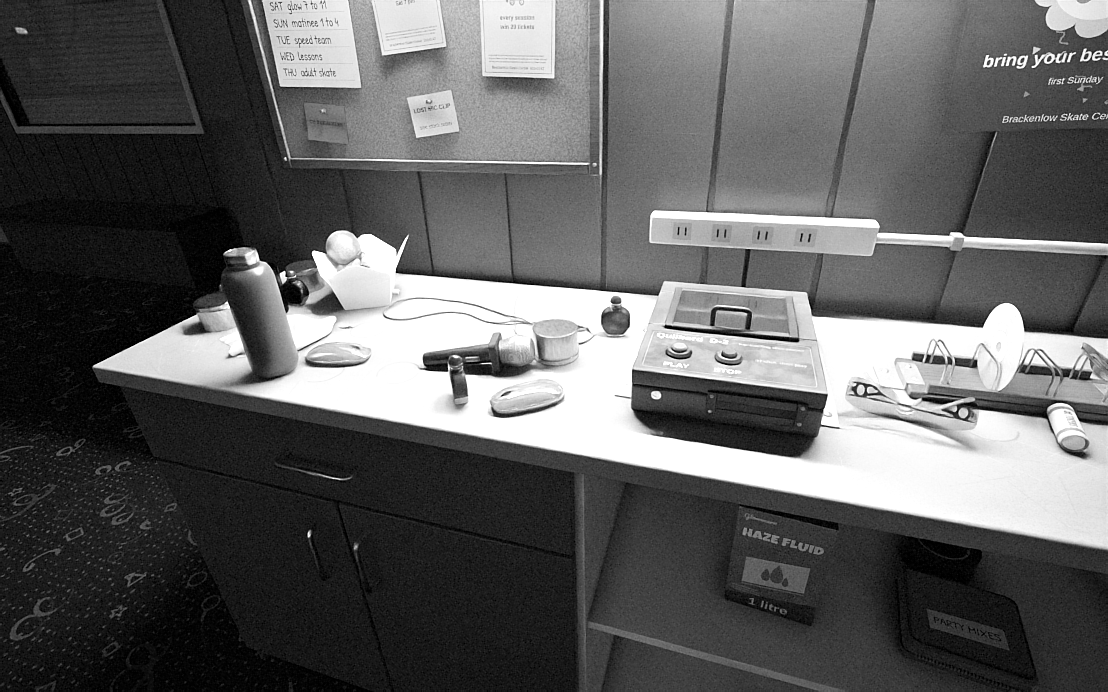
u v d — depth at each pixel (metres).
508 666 1.015
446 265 1.270
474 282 1.227
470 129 1.074
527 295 1.150
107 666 1.408
